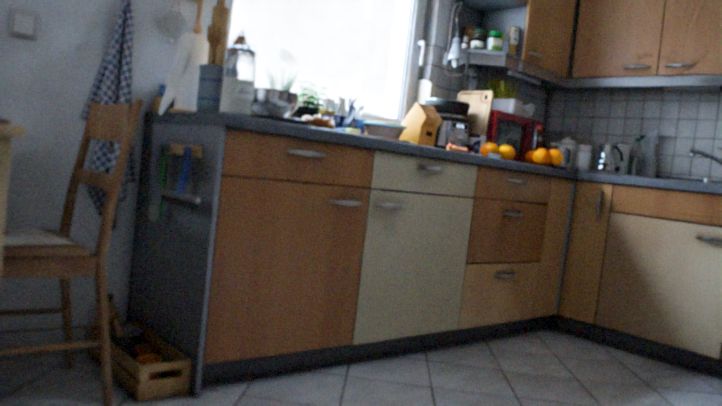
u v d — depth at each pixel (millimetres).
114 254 2176
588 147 3265
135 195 2204
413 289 2403
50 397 1675
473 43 3128
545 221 3007
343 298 2160
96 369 1934
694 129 3247
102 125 1818
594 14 3378
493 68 3472
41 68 1941
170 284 1963
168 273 1978
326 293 2104
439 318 2533
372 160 2177
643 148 3453
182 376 1804
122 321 2223
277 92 1935
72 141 2034
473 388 2186
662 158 3369
